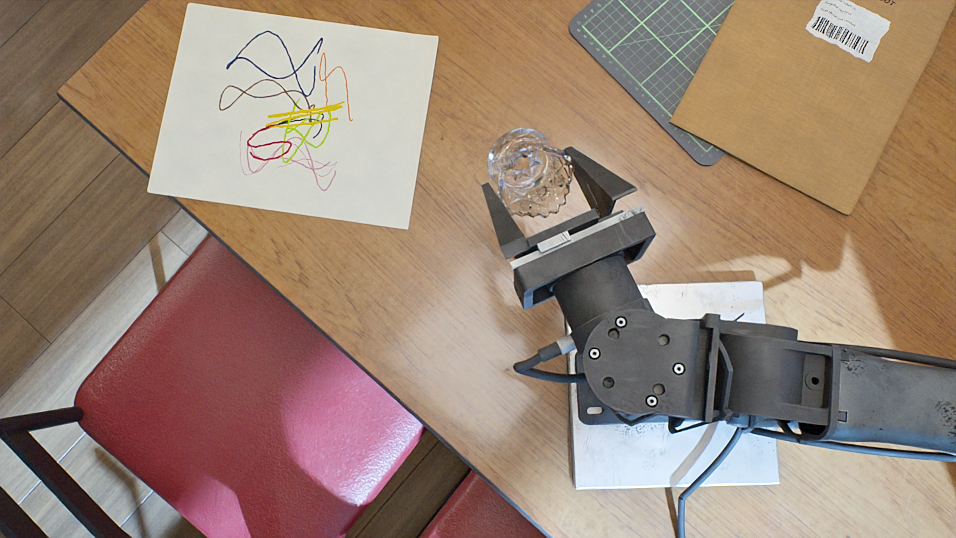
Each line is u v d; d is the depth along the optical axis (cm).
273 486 97.2
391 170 77.0
